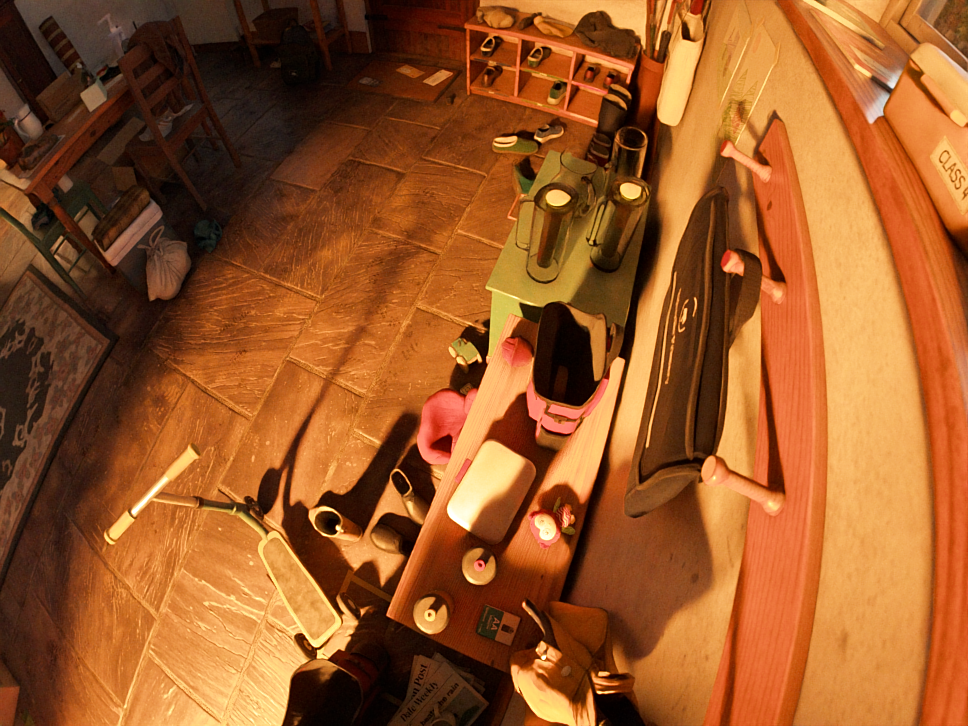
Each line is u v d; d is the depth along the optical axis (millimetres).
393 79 2489
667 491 378
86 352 1559
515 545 860
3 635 935
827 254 286
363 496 1353
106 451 1366
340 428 1454
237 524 1287
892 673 111
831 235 283
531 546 859
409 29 2472
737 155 415
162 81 1395
